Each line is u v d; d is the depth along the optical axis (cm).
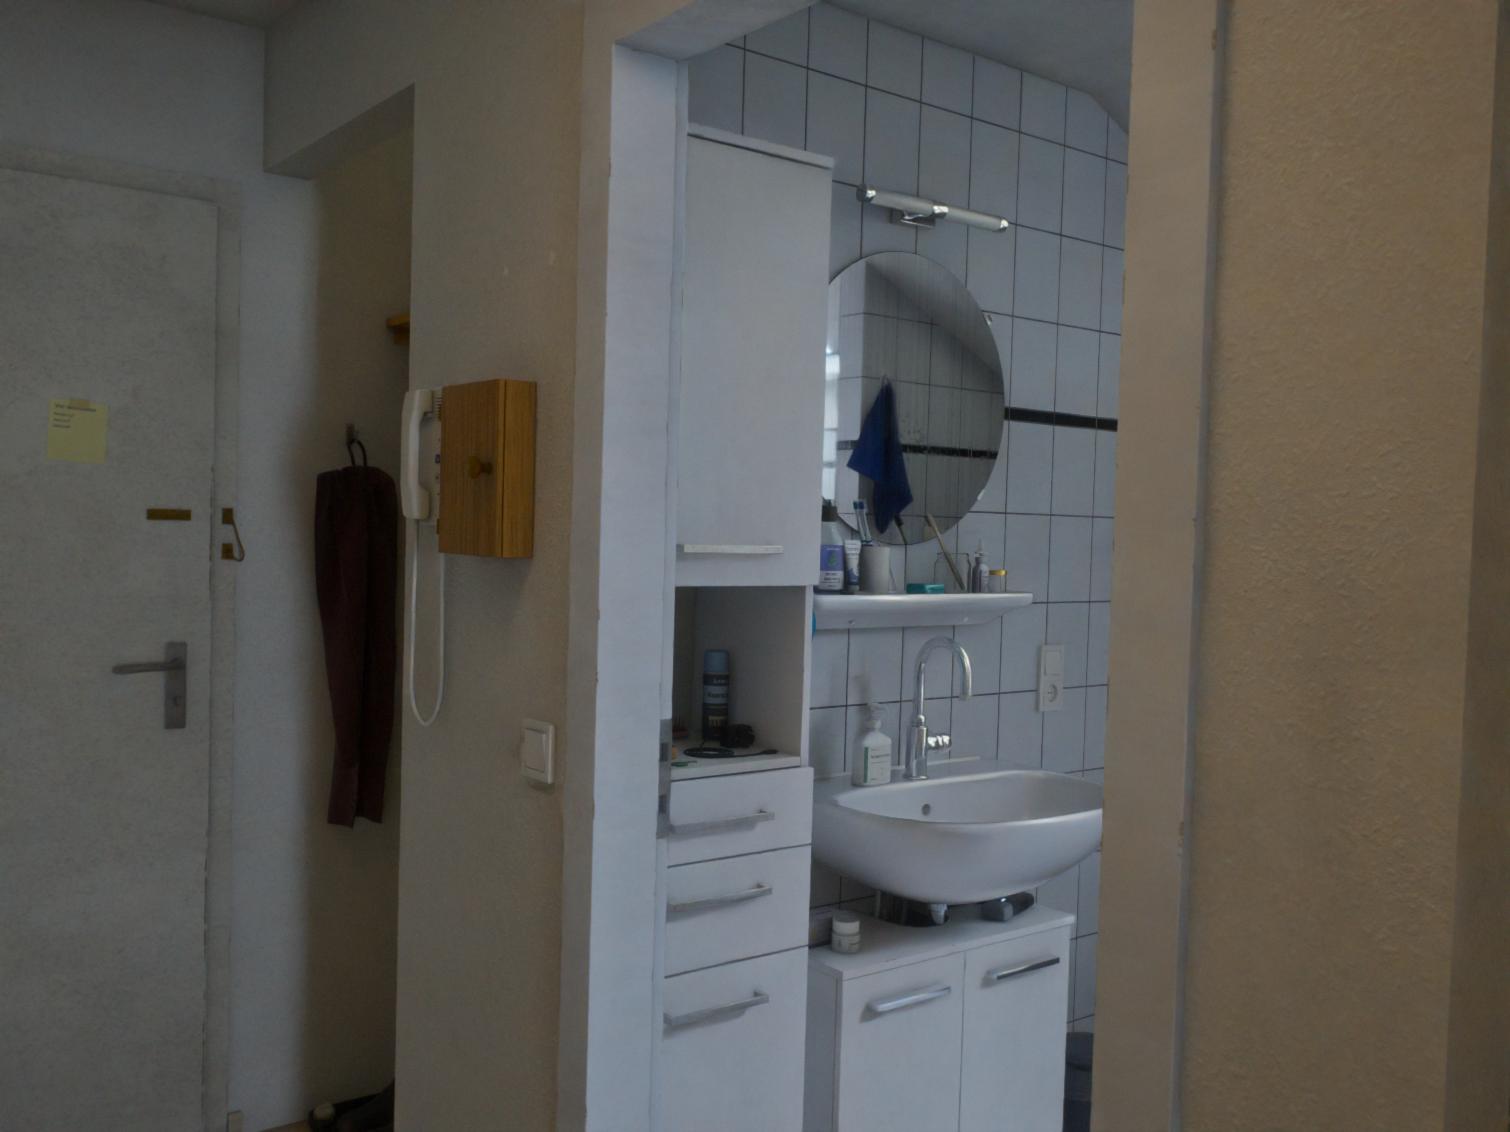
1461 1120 91.6
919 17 267.8
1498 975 94.1
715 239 205.1
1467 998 91.3
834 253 265.5
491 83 201.6
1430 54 90.7
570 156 182.8
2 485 257.1
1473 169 88.5
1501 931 94.0
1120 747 109.1
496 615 200.1
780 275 213.2
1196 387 103.5
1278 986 99.5
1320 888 96.9
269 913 295.3
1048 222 304.0
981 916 272.9
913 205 265.7
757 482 212.3
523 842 193.3
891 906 283.6
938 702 289.4
